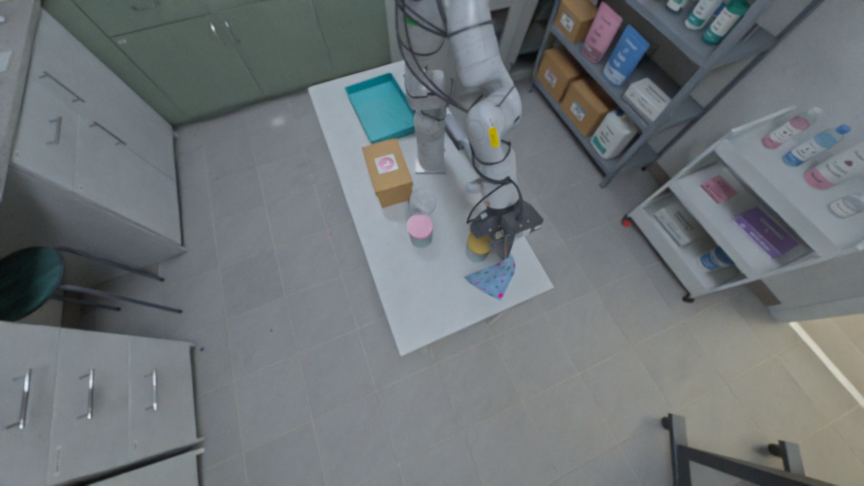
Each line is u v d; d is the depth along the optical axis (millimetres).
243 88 2171
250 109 2339
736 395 1524
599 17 1643
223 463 1419
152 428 1209
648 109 1548
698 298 1725
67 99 1401
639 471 1399
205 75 2006
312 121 2286
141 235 1597
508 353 1610
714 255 1572
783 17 1249
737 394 1526
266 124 2276
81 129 1414
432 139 900
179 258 1839
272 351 1619
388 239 948
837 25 1130
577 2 1801
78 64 1543
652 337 1640
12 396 855
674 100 1391
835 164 1107
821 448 1432
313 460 1422
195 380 1564
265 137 2224
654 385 1544
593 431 1464
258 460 1423
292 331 1662
